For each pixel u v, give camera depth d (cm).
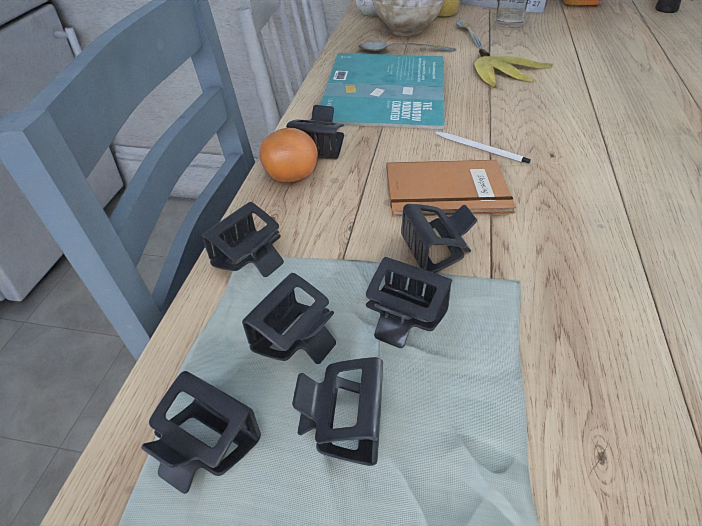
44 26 145.9
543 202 63.6
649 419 42.2
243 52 151.7
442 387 44.7
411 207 55.7
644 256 56.2
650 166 68.9
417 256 54.8
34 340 144.5
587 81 88.0
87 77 47.7
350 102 82.6
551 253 56.8
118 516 37.4
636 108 80.7
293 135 63.7
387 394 44.3
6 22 134.0
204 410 42.9
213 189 74.6
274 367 46.5
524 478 38.7
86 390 132.3
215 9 144.6
